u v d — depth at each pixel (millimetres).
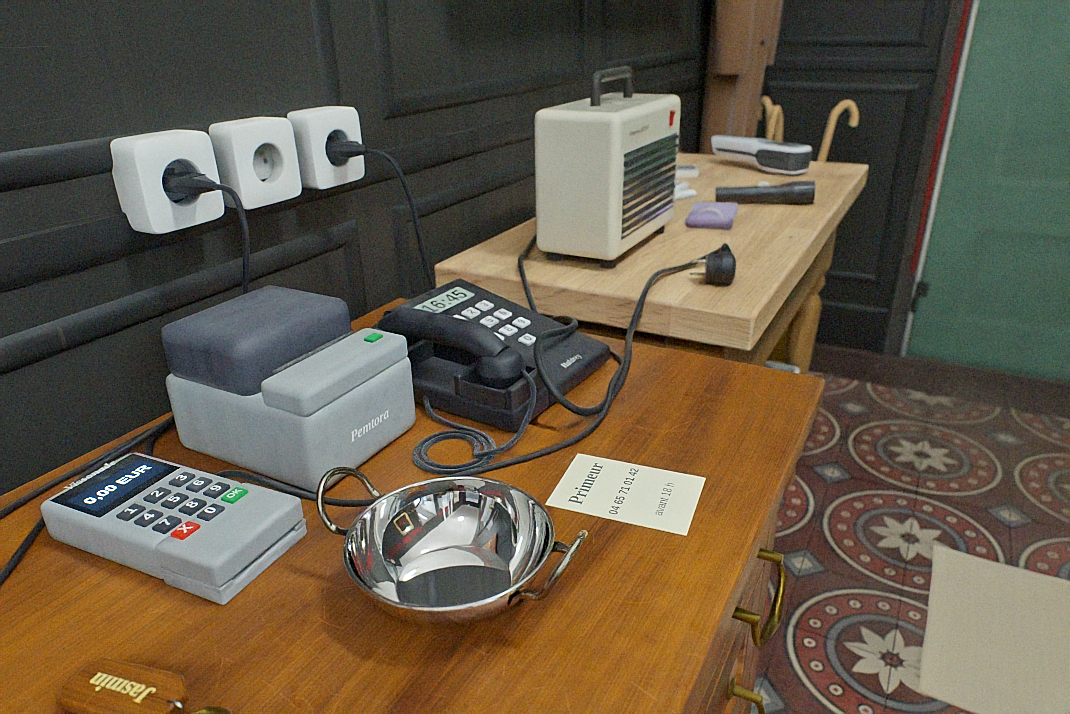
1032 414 2235
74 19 597
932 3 2199
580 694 403
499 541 510
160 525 488
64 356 639
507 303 816
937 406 2289
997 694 1330
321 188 816
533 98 1244
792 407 687
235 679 417
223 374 568
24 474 628
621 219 969
